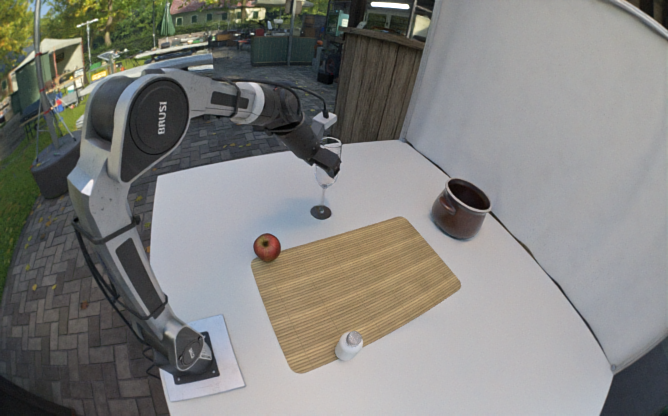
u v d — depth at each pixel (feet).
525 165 2.124
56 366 1.693
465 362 1.309
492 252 2.137
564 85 1.436
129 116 0.360
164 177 2.296
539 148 1.921
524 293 1.776
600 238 1.396
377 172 2.883
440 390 1.165
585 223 1.524
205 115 9.151
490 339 1.439
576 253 1.653
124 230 0.482
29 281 2.462
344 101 6.010
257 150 7.790
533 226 2.147
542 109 1.749
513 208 2.361
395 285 1.739
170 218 1.898
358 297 1.631
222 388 1.016
